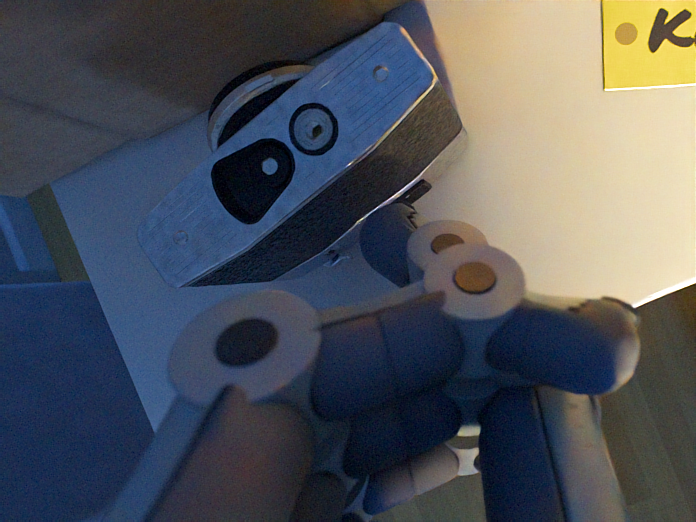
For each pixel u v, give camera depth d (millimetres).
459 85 218
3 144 189
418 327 79
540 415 96
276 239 156
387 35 139
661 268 215
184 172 232
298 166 144
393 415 99
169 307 237
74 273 1045
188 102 211
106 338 666
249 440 62
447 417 104
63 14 145
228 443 61
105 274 239
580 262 218
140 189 235
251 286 232
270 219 145
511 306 83
